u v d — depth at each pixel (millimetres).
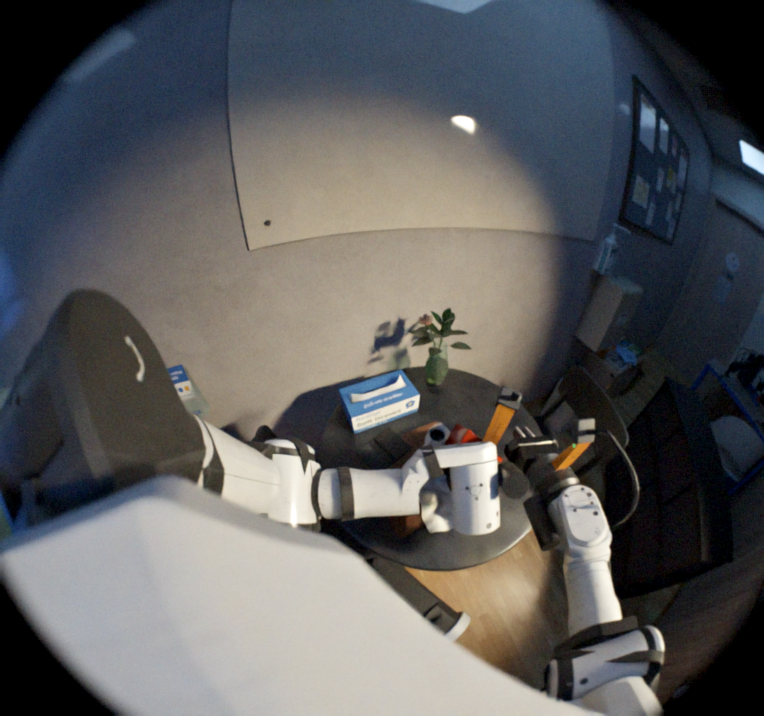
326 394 971
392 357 957
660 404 894
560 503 301
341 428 767
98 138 172
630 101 377
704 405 1271
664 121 397
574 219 769
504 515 553
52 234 230
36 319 305
